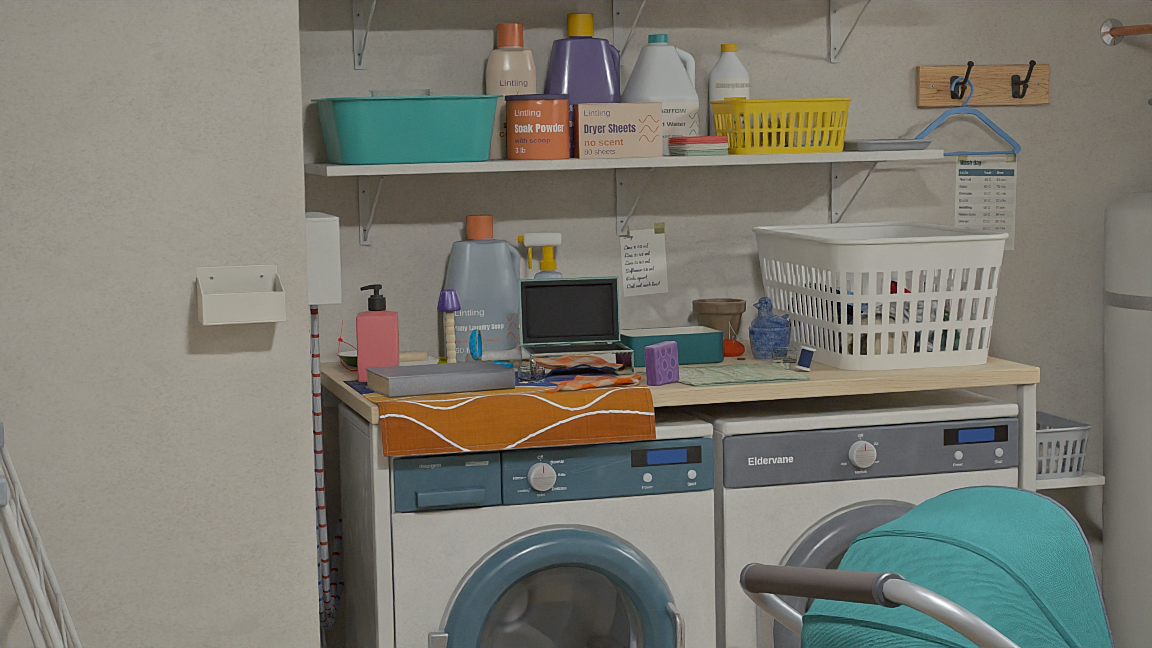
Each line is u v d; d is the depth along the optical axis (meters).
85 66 3.194
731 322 4.283
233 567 3.331
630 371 3.884
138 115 3.223
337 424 4.220
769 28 4.398
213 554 3.320
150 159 3.234
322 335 4.194
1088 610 1.952
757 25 4.390
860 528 3.772
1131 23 4.635
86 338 3.233
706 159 4.080
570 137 4.184
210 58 3.245
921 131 4.518
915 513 2.180
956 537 2.003
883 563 2.092
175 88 3.235
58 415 3.232
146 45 3.216
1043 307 4.641
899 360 3.889
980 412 3.861
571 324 4.005
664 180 4.365
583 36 4.195
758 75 4.401
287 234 3.305
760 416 3.792
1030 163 4.598
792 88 4.425
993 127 4.499
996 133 4.568
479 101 3.942
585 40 4.188
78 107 3.197
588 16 4.193
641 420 3.633
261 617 3.352
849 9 4.444
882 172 4.501
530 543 3.610
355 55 4.152
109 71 3.204
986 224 4.581
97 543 3.268
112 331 3.243
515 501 3.626
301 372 3.332
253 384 3.312
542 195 4.294
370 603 3.838
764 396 3.720
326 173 3.877
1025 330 4.634
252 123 3.273
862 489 3.813
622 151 4.088
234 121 3.265
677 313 4.401
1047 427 4.672
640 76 4.203
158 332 3.263
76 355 3.231
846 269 3.844
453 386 3.660
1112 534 4.462
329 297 3.520
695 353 4.027
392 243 4.216
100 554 3.270
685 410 3.932
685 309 4.405
